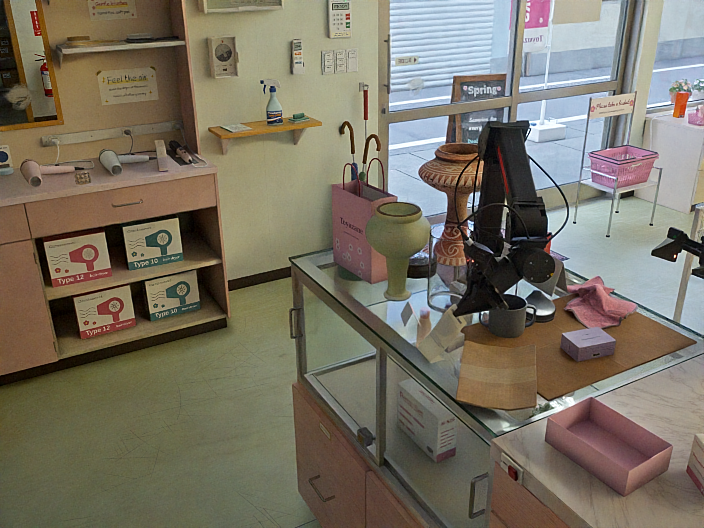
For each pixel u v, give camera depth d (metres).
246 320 3.470
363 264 1.737
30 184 2.734
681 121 4.747
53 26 2.899
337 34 3.521
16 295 2.801
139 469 2.464
